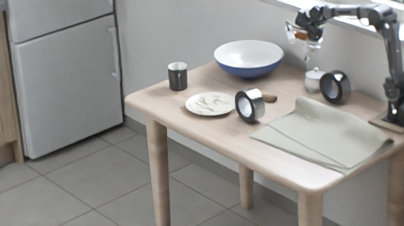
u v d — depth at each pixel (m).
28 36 4.438
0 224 4.235
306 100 3.433
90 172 4.637
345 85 3.472
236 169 4.432
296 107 3.451
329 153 3.171
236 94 3.423
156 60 4.645
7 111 4.572
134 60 4.798
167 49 4.541
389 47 3.246
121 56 4.881
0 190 4.512
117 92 4.936
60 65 4.623
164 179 3.807
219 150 3.271
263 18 3.931
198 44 4.338
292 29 3.817
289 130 3.337
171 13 4.419
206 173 4.581
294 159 3.158
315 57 3.531
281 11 3.832
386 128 3.321
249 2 3.966
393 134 3.290
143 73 4.774
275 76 3.785
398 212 3.509
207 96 3.612
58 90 4.664
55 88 4.647
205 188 4.452
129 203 4.357
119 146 4.873
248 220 4.187
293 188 3.029
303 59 3.826
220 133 3.353
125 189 4.474
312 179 3.033
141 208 4.313
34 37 4.468
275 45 3.838
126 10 4.703
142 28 4.647
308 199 3.096
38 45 4.494
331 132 3.310
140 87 4.839
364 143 3.201
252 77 3.722
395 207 3.505
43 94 4.608
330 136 3.284
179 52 4.474
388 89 3.291
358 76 3.619
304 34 3.509
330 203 3.992
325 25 3.665
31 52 4.479
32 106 4.586
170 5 4.404
